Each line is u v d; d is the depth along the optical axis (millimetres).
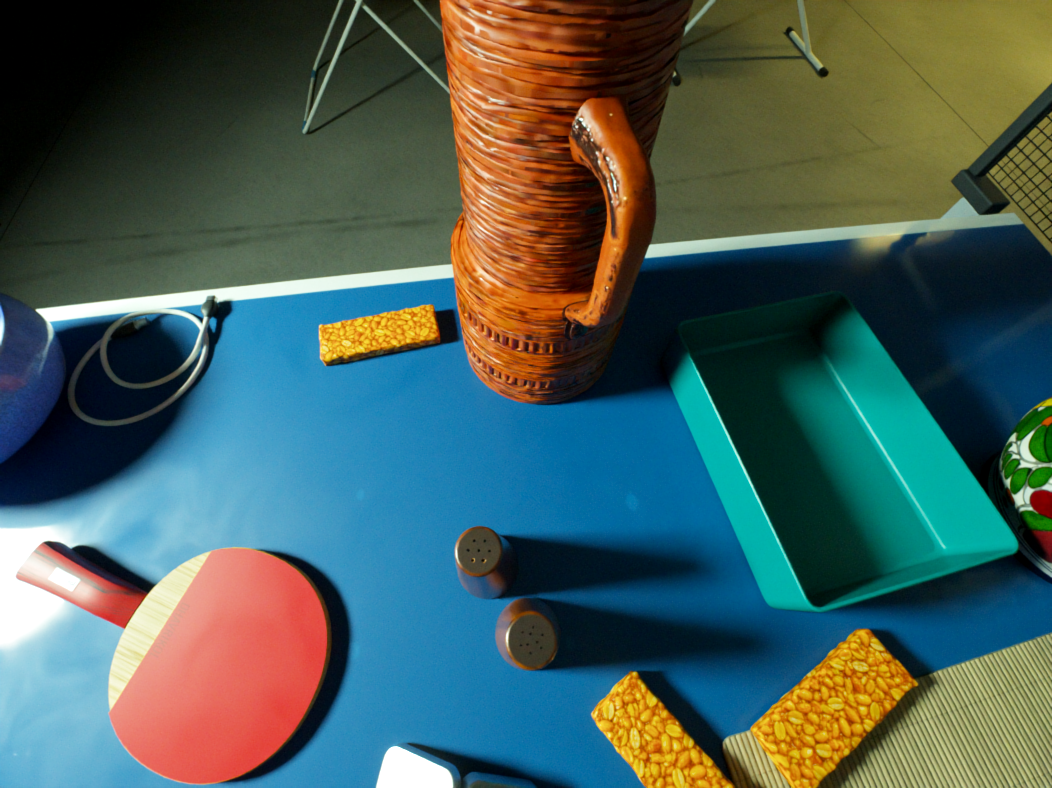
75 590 323
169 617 324
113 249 1546
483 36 173
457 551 267
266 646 317
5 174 1747
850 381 407
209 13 2332
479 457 393
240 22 2279
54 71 2098
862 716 290
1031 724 297
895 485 374
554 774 292
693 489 378
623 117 183
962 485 327
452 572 350
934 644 323
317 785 290
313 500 377
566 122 192
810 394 414
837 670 304
